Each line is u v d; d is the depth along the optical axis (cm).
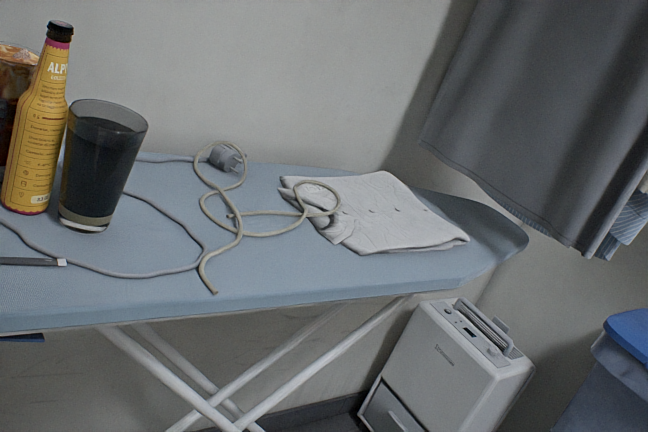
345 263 92.9
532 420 193.4
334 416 194.4
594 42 103.0
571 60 106.2
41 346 114.8
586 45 104.1
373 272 93.8
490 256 118.3
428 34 127.8
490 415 168.3
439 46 131.6
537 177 111.5
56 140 69.6
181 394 97.4
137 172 92.8
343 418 195.2
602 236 104.0
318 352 170.6
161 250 76.9
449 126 125.6
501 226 136.9
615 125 99.9
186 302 70.3
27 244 67.1
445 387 167.6
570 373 184.5
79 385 125.9
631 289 171.6
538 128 110.9
